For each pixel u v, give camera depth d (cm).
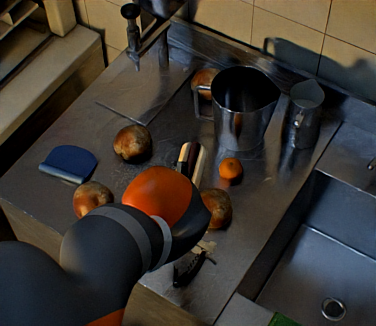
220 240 148.3
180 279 141.6
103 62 216.0
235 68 158.4
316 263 172.4
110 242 92.8
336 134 165.9
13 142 190.9
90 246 92.1
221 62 180.1
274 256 165.0
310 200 170.3
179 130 168.1
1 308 77.0
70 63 198.4
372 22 143.6
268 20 162.0
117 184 158.5
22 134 193.2
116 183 158.6
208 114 171.1
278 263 172.6
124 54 185.5
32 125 195.7
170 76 178.7
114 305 87.0
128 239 94.7
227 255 145.9
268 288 168.4
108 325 84.4
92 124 170.2
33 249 82.7
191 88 173.4
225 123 154.8
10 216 166.3
